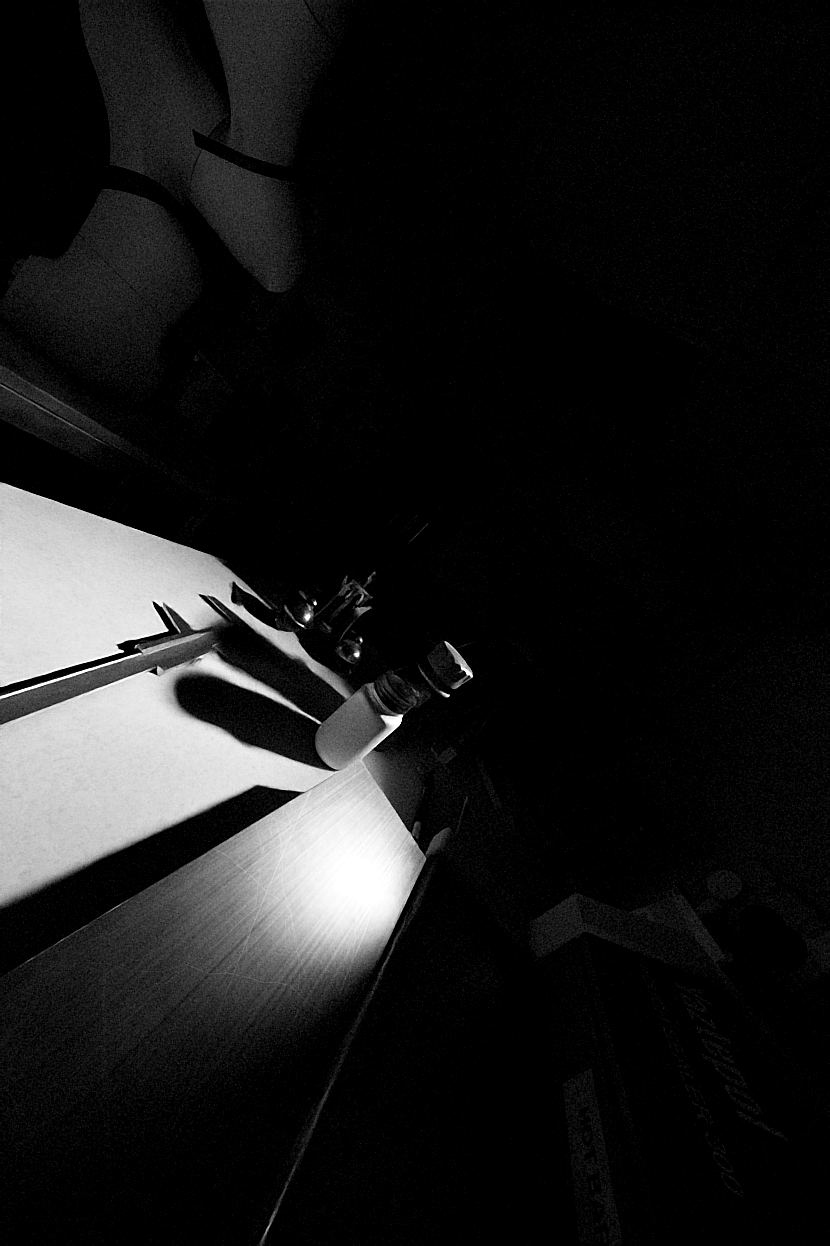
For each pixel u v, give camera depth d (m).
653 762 0.714
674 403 1.373
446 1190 0.095
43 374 0.327
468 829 0.355
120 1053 0.071
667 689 0.980
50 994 0.070
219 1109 0.076
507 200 1.282
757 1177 0.095
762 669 0.711
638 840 0.548
